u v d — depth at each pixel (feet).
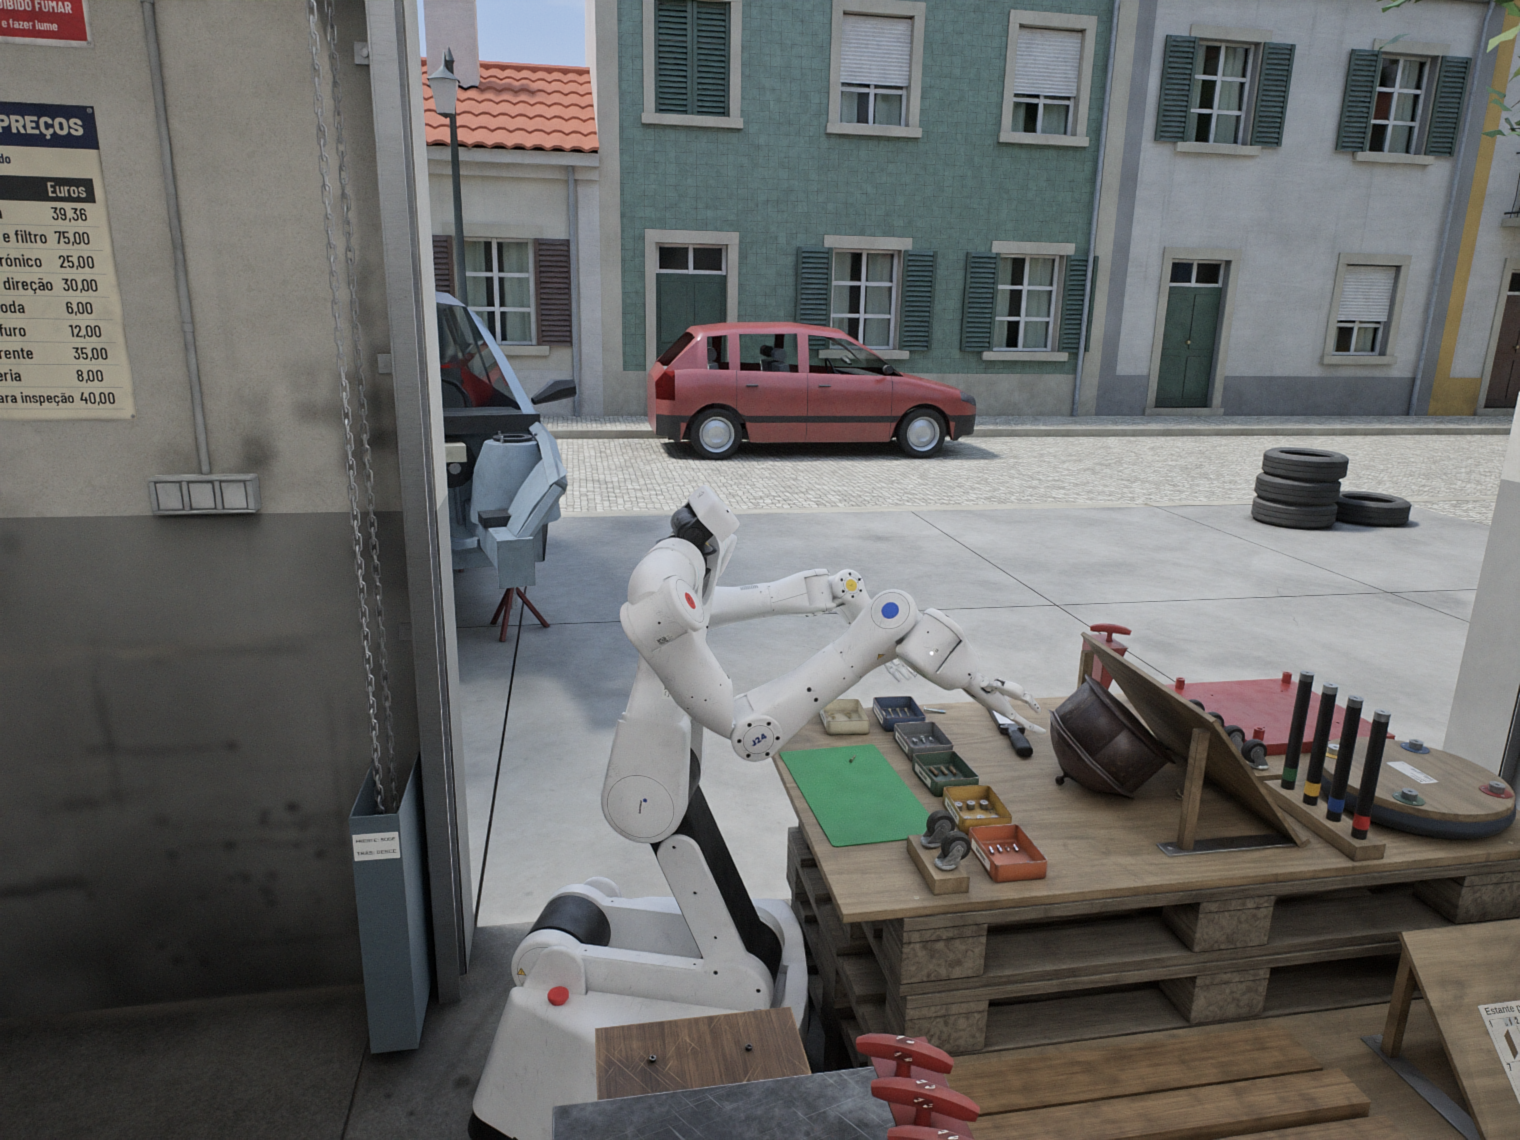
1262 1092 5.109
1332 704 6.019
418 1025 7.346
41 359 6.571
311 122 6.507
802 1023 6.379
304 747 7.570
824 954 6.839
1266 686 8.142
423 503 6.929
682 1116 3.618
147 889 7.632
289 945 7.963
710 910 6.190
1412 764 6.533
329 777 7.667
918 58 44.439
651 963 6.240
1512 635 9.636
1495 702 9.835
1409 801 6.027
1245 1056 5.470
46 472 6.756
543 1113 6.111
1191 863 5.707
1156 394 51.296
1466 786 6.247
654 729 5.814
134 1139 6.637
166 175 6.370
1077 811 6.262
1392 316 52.132
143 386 6.728
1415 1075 5.423
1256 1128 4.971
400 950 7.076
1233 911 5.625
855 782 6.555
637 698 5.850
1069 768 6.393
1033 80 45.995
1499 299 52.965
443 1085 7.143
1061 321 48.693
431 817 7.538
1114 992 6.132
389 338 6.933
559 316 44.417
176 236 6.472
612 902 6.855
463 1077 7.218
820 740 7.185
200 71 6.321
